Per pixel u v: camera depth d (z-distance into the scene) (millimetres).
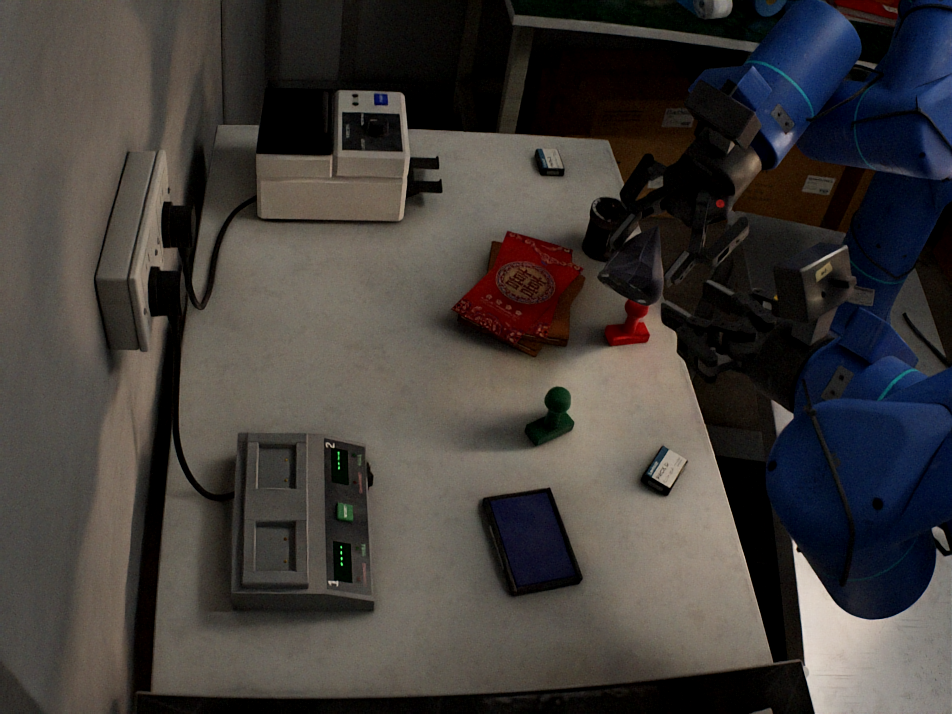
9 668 449
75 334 640
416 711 733
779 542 1217
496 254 1176
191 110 1216
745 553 1720
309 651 818
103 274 699
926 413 544
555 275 1161
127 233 733
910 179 1243
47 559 550
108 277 698
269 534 853
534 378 1079
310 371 1042
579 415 1050
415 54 2888
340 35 2805
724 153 925
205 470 934
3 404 473
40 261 544
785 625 1138
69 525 612
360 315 1109
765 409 1361
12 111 465
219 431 969
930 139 858
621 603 894
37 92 510
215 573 857
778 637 1601
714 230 2789
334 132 1165
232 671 792
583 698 759
